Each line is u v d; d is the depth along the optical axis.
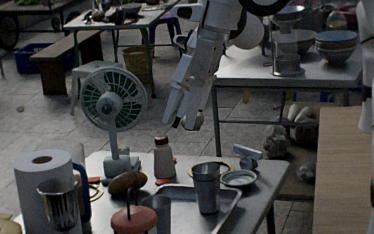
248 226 1.815
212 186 1.857
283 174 2.077
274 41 3.153
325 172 2.076
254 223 1.827
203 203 1.877
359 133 2.318
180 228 1.832
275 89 2.965
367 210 1.851
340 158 2.155
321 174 2.066
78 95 5.420
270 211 2.128
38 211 1.663
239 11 1.529
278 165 2.133
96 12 5.304
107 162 2.094
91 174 2.185
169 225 1.780
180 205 1.948
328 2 3.909
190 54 2.104
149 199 1.802
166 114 2.088
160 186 1.996
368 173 2.047
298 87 2.937
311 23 3.390
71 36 5.921
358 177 2.029
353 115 2.467
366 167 2.084
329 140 2.286
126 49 5.692
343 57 2.963
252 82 2.931
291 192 3.102
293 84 2.879
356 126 2.374
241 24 1.540
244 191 1.996
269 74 2.947
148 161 2.239
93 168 2.225
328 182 2.016
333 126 2.391
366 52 2.274
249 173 2.052
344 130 2.352
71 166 1.689
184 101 2.143
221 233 1.794
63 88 5.534
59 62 5.471
